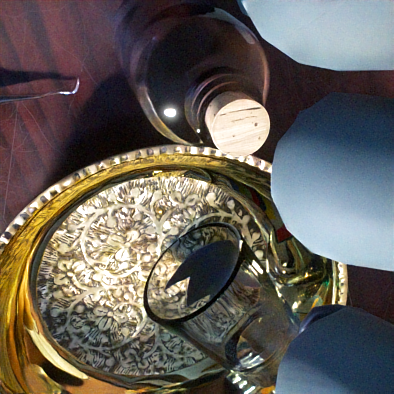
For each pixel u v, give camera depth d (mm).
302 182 97
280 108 296
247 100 180
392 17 75
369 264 101
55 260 301
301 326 119
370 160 93
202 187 302
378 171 93
